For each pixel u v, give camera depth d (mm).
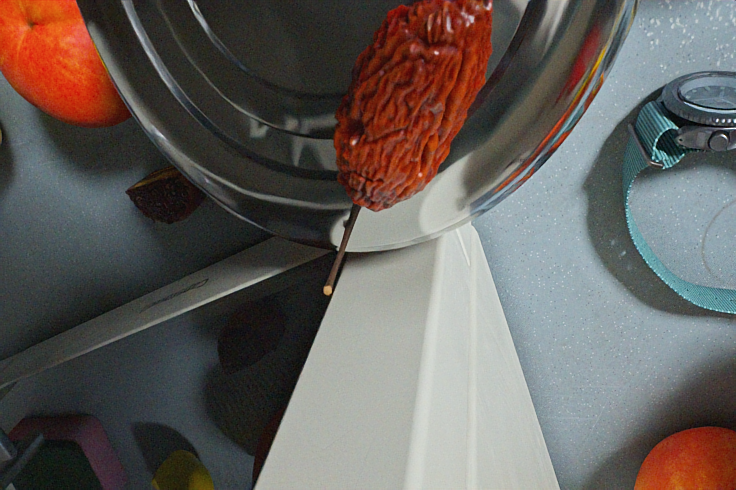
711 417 274
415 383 115
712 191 228
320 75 117
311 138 124
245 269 248
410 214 126
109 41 125
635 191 236
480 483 133
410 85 87
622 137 228
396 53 87
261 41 117
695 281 246
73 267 336
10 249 343
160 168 289
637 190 235
